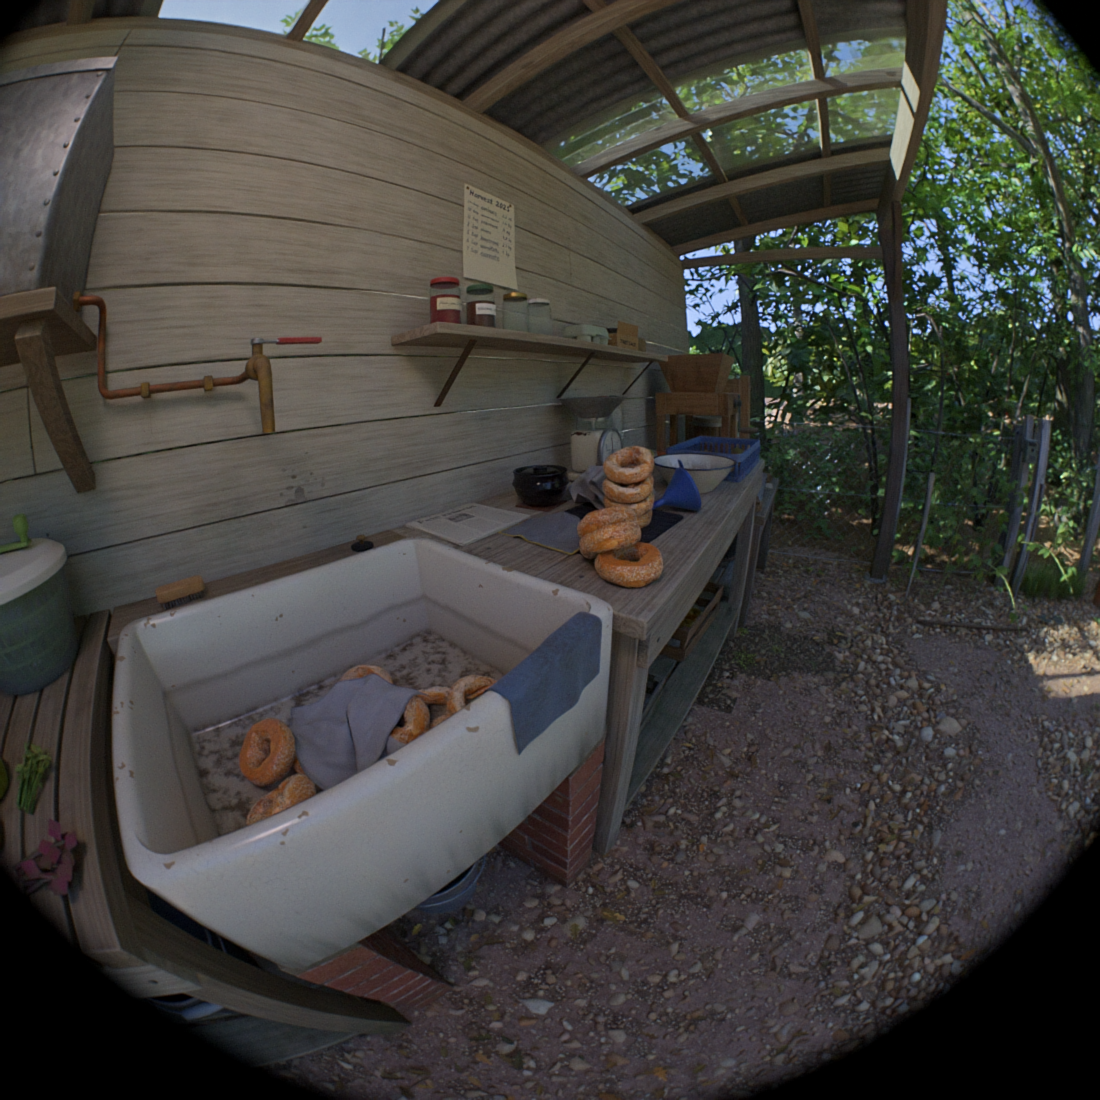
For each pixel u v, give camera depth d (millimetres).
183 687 359
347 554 702
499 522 870
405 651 686
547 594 524
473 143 927
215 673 408
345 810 179
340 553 706
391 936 324
